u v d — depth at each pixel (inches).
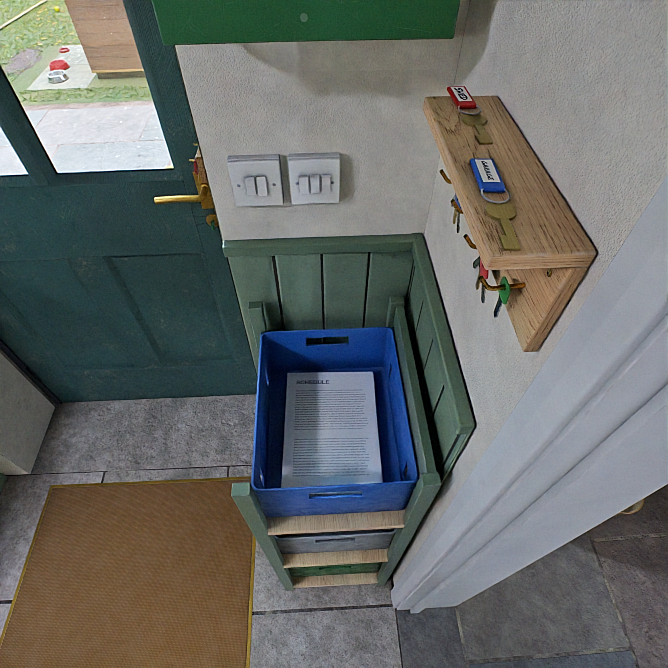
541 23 15.75
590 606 57.03
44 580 58.79
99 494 66.10
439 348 27.58
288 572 51.06
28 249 49.30
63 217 46.25
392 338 39.01
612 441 15.51
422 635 55.19
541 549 31.06
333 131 27.74
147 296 57.06
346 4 18.16
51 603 57.11
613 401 13.60
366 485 30.71
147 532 62.76
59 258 50.68
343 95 26.03
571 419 14.99
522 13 17.11
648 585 58.46
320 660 53.64
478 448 24.35
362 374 42.63
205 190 43.49
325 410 40.21
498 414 21.38
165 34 18.64
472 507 24.28
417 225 33.95
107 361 67.80
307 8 18.20
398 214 33.04
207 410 75.19
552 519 24.57
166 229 48.24
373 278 37.68
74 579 58.91
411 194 31.72
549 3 15.14
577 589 58.29
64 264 52.03
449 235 28.07
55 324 60.39
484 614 56.60
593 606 57.03
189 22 18.35
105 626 55.58
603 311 12.25
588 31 13.10
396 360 37.41
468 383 25.61
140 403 76.01
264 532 34.61
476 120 17.85
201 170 29.57
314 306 40.13
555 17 14.82
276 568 46.11
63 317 59.36
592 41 12.94
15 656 53.45
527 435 17.32
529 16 16.58
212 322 61.83
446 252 28.88
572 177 14.37
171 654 53.80
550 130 15.56
